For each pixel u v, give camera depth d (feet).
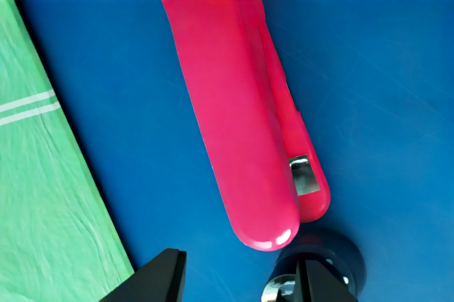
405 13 0.953
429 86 0.973
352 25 0.990
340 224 1.102
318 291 0.451
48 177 1.300
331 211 1.101
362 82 1.011
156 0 1.117
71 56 1.233
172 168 1.207
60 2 1.208
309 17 1.013
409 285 1.087
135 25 1.150
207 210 1.202
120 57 1.184
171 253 0.493
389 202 1.055
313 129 1.068
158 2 1.116
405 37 0.964
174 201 1.227
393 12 0.960
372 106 1.017
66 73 1.250
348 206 1.086
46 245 1.365
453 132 0.980
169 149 1.197
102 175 1.284
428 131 0.995
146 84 1.176
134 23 1.150
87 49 1.211
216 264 1.232
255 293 1.216
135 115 1.207
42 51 1.261
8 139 1.317
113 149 1.253
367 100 1.017
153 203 1.250
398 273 1.088
